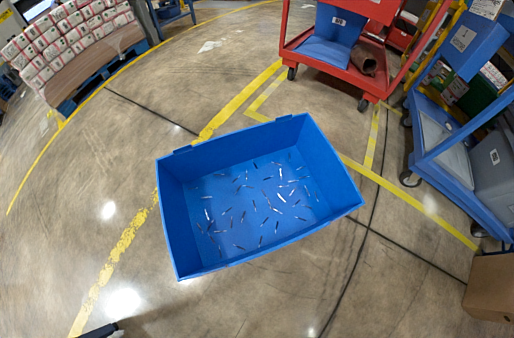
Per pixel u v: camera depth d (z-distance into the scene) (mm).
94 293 455
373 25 1412
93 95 1049
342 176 510
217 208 652
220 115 866
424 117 588
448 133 558
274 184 699
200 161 606
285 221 634
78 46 723
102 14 726
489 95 461
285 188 692
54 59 603
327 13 728
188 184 693
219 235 608
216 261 566
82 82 931
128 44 1117
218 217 637
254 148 674
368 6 343
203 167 652
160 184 468
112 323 406
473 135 578
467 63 224
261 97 931
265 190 687
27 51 370
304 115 588
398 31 1267
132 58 1266
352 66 750
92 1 600
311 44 810
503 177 272
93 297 446
